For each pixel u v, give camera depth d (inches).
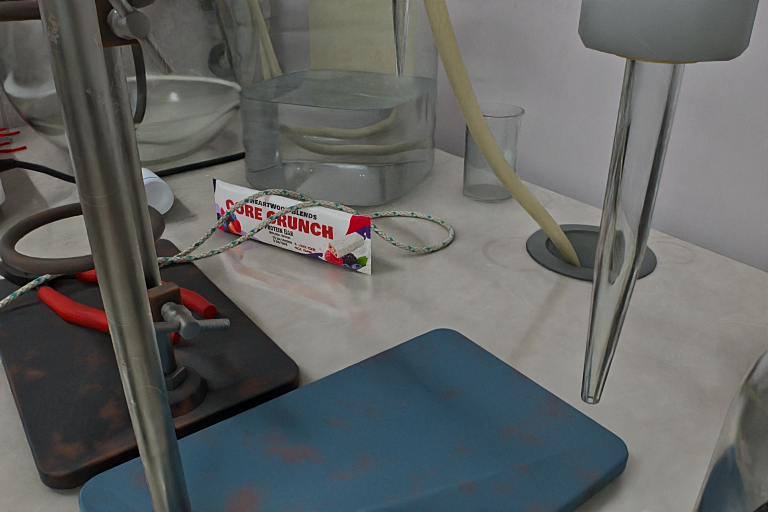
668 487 10.71
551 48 23.14
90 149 5.74
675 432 11.94
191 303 14.49
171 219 20.95
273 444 10.94
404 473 10.36
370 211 21.63
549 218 16.17
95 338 13.78
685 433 11.91
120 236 6.21
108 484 10.05
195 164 25.33
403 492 10.00
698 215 20.29
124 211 6.17
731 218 19.42
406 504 9.78
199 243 17.42
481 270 17.84
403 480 10.22
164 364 11.52
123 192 6.12
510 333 15.00
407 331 15.05
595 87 22.10
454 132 28.67
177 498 7.92
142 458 7.57
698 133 19.53
